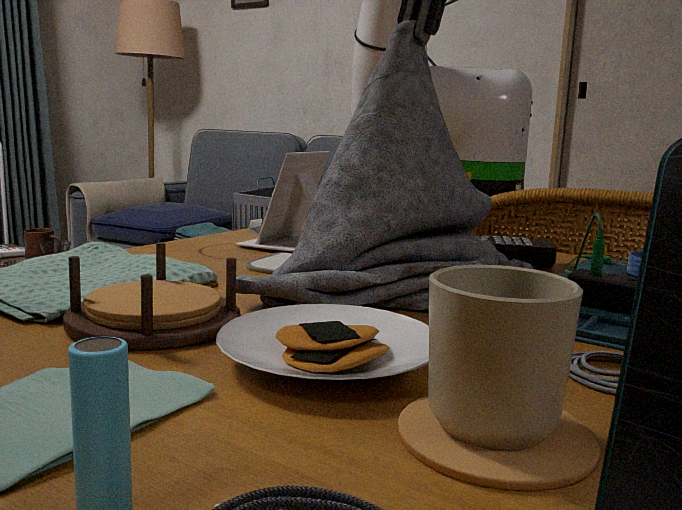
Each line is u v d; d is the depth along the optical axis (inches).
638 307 5.45
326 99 107.58
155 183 108.50
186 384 13.29
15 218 105.01
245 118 118.12
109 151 124.01
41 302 18.03
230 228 100.55
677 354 5.20
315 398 13.23
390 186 19.78
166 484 9.97
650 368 5.26
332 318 17.10
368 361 14.03
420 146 20.46
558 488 10.25
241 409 12.62
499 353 10.36
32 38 104.26
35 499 9.48
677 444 5.04
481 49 91.60
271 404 12.88
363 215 19.54
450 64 94.51
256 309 19.22
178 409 12.52
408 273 19.28
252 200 80.54
